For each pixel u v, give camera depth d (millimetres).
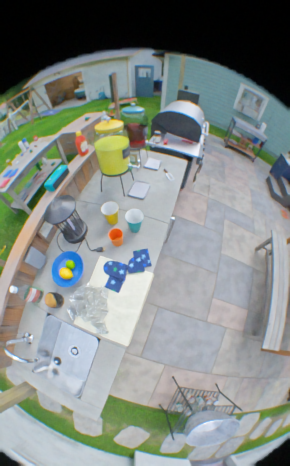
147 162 995
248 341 1485
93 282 764
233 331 1531
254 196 2083
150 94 3737
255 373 1353
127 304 735
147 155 993
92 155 831
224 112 2320
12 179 1269
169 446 1104
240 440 980
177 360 1472
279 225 1938
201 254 1778
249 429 1039
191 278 1702
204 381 1388
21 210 2000
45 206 630
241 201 2026
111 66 1983
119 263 771
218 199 2014
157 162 977
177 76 1606
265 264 1742
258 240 1840
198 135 1047
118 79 2803
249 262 1750
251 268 1728
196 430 777
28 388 726
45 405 1271
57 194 658
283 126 1404
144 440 1158
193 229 1866
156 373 1438
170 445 1110
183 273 1718
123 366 1464
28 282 726
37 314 720
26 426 919
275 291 1205
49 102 3826
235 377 1369
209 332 1542
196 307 1618
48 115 3610
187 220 1903
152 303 1638
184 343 1520
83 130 1849
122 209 876
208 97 2034
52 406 1277
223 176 2178
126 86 3211
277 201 2079
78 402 594
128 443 1140
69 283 741
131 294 747
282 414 983
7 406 449
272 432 860
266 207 2029
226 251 1789
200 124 923
